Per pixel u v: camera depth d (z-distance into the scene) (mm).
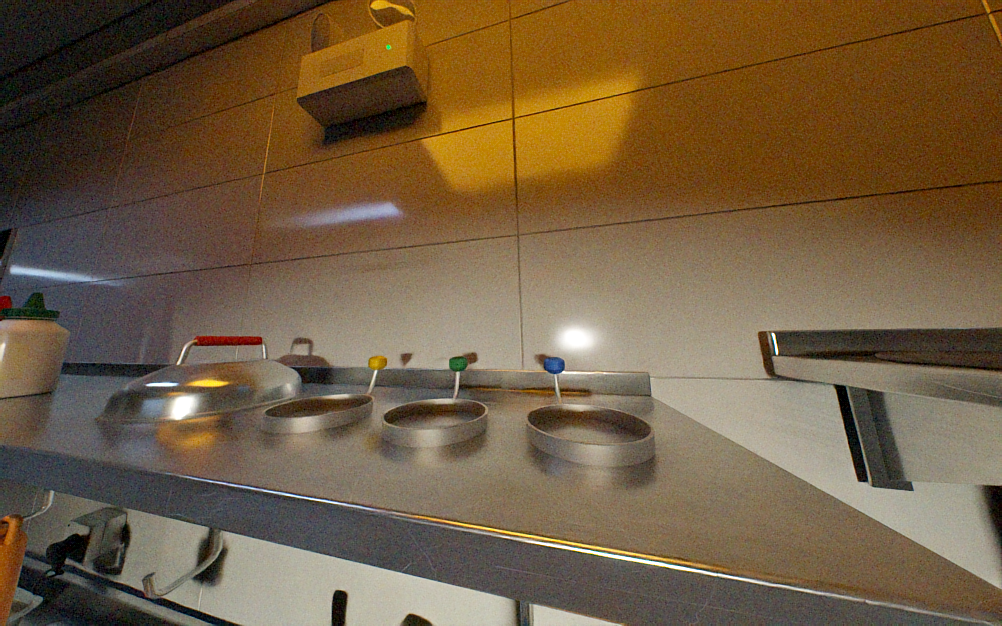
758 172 332
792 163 324
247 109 625
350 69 452
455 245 423
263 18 645
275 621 395
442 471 137
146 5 717
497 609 324
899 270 282
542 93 430
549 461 147
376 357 300
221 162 616
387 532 103
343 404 285
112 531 486
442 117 473
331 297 469
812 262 303
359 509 108
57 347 376
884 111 309
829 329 289
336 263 479
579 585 85
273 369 317
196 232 596
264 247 533
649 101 382
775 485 121
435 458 153
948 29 307
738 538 89
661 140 369
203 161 635
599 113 398
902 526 251
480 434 191
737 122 348
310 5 621
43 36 784
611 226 366
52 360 371
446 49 498
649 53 395
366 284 455
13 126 955
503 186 419
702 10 385
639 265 349
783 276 307
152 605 437
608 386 326
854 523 96
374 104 484
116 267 653
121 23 754
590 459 143
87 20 747
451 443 174
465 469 139
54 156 843
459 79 478
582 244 372
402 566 100
